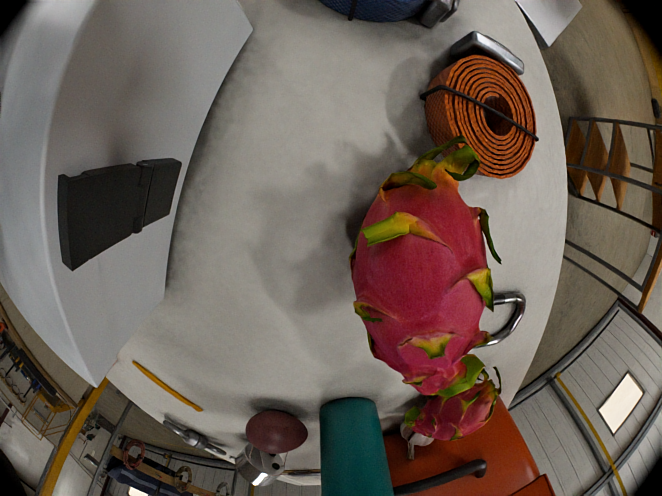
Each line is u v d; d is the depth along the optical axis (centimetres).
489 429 20.9
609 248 125.6
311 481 48.8
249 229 14.0
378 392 22.4
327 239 14.5
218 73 8.3
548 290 17.9
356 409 20.8
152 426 252.7
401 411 25.4
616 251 129.1
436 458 21.1
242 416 25.0
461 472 15.3
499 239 14.9
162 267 13.1
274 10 7.9
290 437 19.6
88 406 69.7
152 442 326.4
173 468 284.0
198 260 14.8
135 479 65.1
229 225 13.8
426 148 12.1
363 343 18.6
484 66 7.5
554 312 154.0
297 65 9.9
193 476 268.0
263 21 8.3
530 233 14.7
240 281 15.6
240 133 11.5
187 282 15.5
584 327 188.6
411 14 7.6
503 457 15.6
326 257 15.0
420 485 16.2
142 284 10.8
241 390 21.7
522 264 16.0
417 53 9.4
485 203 13.6
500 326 19.3
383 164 12.6
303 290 16.0
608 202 100.8
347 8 7.5
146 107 5.4
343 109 11.2
